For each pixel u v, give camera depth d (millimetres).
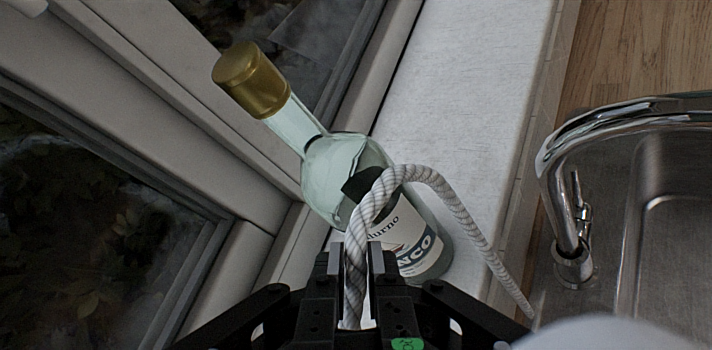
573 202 525
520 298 477
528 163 573
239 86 234
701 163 640
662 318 642
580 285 548
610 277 544
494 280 500
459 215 316
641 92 655
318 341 126
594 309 534
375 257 196
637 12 733
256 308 155
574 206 531
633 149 614
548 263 586
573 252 491
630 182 595
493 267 399
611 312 524
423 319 167
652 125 266
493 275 503
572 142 310
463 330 151
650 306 655
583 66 726
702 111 249
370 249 204
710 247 662
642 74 670
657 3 725
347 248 206
